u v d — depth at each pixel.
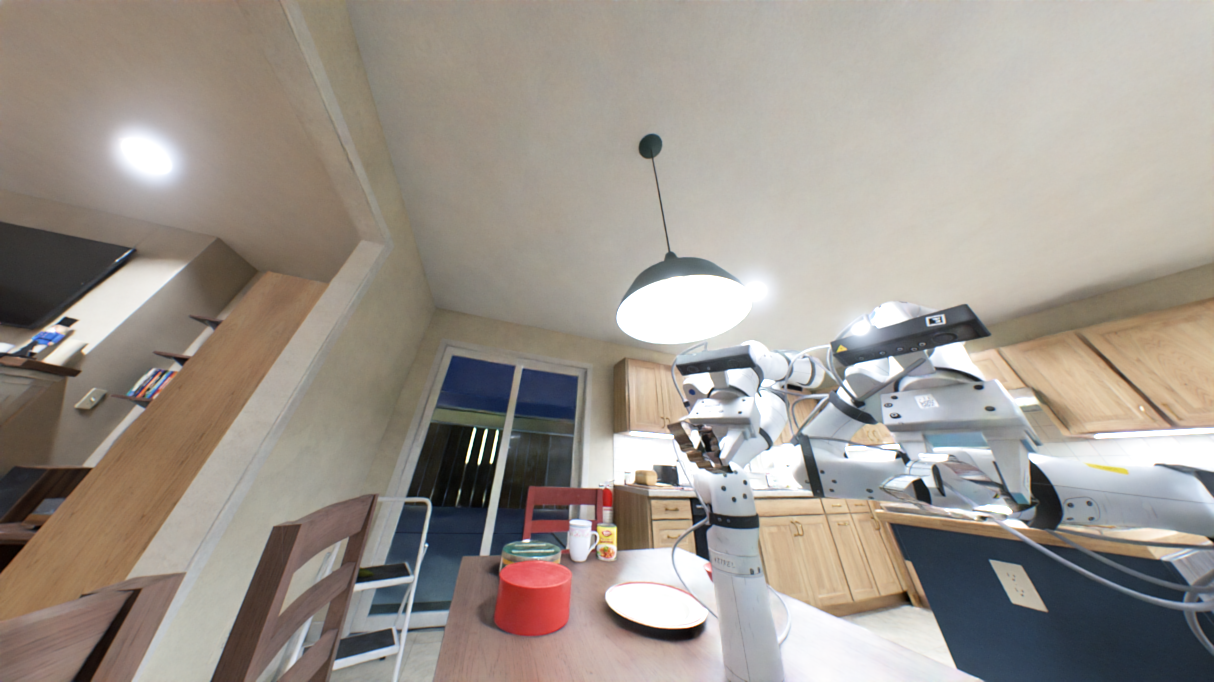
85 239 1.560
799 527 2.149
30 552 0.678
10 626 0.135
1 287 1.333
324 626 0.545
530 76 1.023
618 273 2.070
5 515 1.108
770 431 0.584
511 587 0.521
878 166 1.236
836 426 0.484
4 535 1.016
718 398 0.426
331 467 1.402
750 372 0.465
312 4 0.752
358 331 1.403
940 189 1.310
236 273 2.085
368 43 0.948
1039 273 1.785
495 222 1.685
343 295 1.274
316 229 1.798
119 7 0.870
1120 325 1.709
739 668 0.385
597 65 0.984
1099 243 1.526
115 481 0.790
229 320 1.097
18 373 1.188
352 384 1.450
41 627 0.142
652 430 2.464
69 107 1.156
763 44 0.902
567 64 0.985
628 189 1.438
